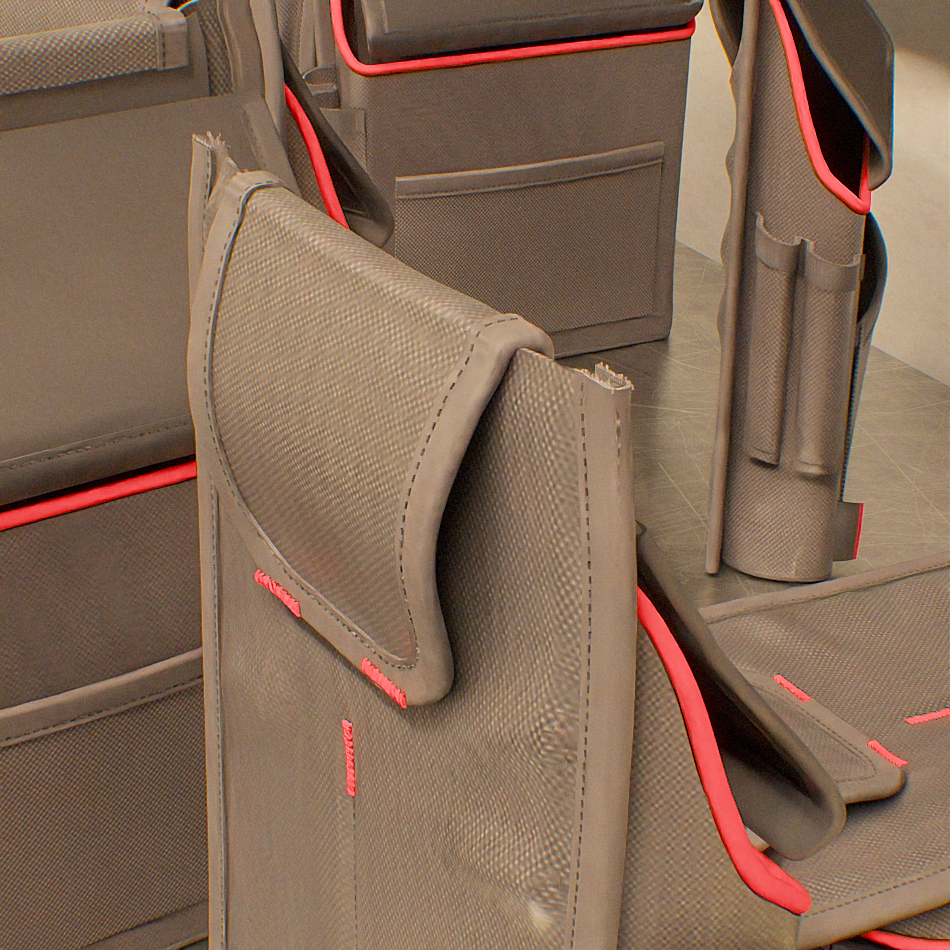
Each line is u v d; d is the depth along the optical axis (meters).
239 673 0.514
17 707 0.588
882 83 0.885
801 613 0.737
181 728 0.625
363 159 1.002
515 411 0.389
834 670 0.701
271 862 0.531
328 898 0.506
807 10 0.820
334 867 0.500
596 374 0.367
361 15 1.023
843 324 0.825
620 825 0.393
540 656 0.399
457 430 0.391
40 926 0.626
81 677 0.608
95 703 0.600
